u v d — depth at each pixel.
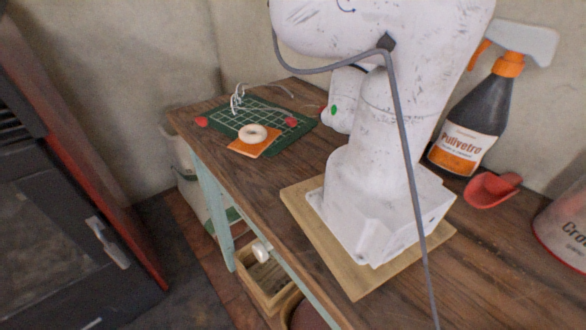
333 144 0.504
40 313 0.631
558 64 0.351
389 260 0.279
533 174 0.425
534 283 0.295
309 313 0.909
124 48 0.973
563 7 0.327
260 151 0.464
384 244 0.252
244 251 1.008
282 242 0.328
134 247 0.757
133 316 0.885
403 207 0.260
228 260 1.006
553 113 0.375
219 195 0.770
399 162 0.244
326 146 0.498
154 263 0.892
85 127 1.027
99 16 0.879
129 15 0.930
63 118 0.588
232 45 1.060
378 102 0.216
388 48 0.174
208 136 0.513
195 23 1.086
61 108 0.628
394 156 0.240
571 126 0.366
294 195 0.369
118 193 0.847
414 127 0.217
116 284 0.743
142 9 0.945
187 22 1.064
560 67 0.350
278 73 0.880
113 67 0.982
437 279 0.295
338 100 0.383
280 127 0.541
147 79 1.081
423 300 0.277
